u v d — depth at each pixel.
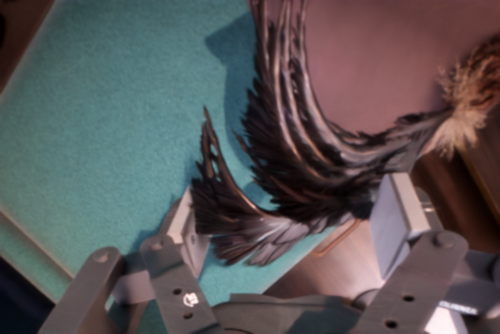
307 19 0.151
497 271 0.068
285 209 0.100
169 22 0.302
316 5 0.146
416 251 0.071
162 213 0.373
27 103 0.335
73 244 0.393
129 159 0.351
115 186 0.364
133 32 0.307
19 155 0.356
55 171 0.360
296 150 0.090
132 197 0.367
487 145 0.585
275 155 0.093
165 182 0.359
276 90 0.081
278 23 0.076
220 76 0.317
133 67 0.318
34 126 0.343
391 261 0.089
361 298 0.855
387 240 0.093
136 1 0.297
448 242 0.070
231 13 0.297
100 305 0.079
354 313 0.064
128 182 0.361
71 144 0.348
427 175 0.735
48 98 0.332
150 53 0.312
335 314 0.064
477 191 0.743
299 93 0.087
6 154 0.356
